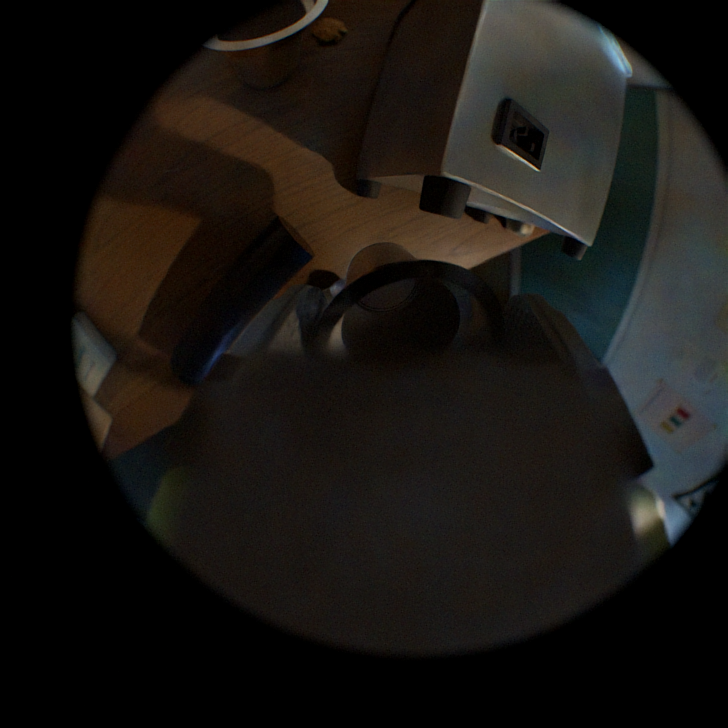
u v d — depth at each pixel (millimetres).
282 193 162
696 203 364
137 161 68
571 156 96
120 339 115
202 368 152
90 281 71
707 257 400
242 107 103
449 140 69
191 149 98
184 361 139
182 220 123
